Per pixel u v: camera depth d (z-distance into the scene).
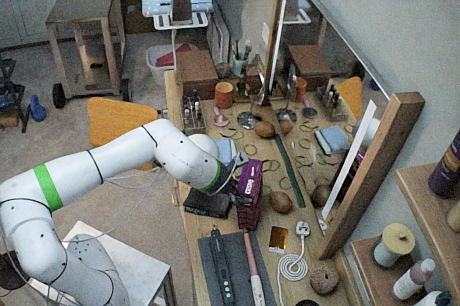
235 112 1.771
